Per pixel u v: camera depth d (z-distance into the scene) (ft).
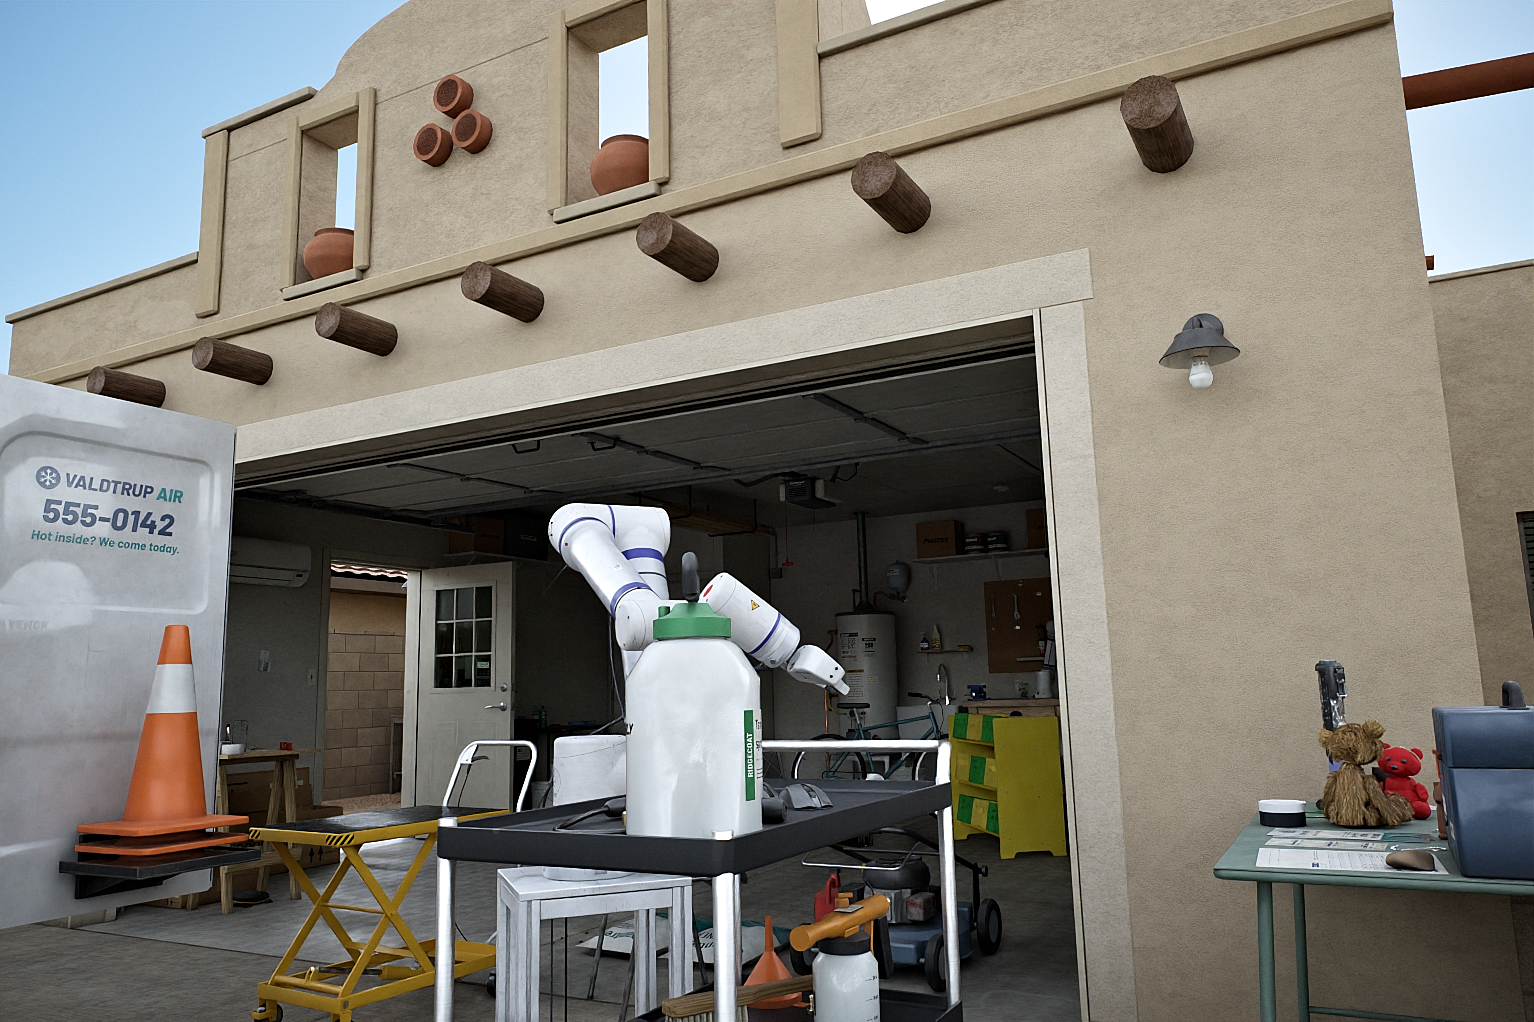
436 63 15.615
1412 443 9.131
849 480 27.475
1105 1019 9.669
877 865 13.492
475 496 22.316
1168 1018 9.446
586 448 18.220
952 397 15.622
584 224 13.690
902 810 5.424
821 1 12.687
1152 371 10.231
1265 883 6.144
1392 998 8.690
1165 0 10.637
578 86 14.509
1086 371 10.511
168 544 8.996
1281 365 9.699
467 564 28.401
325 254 16.041
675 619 4.553
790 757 33.914
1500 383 26.203
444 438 15.238
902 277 11.610
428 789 26.606
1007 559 31.435
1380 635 9.059
